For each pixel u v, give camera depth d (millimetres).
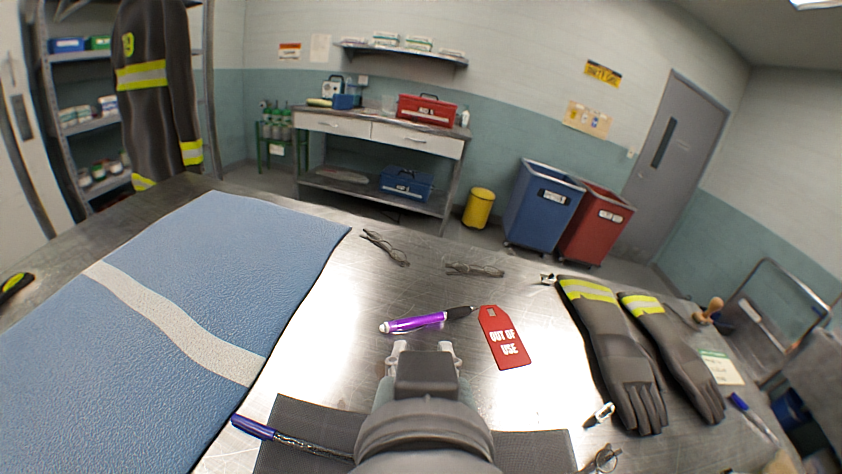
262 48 2037
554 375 245
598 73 1624
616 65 1543
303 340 239
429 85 2027
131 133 531
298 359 219
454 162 2349
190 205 389
